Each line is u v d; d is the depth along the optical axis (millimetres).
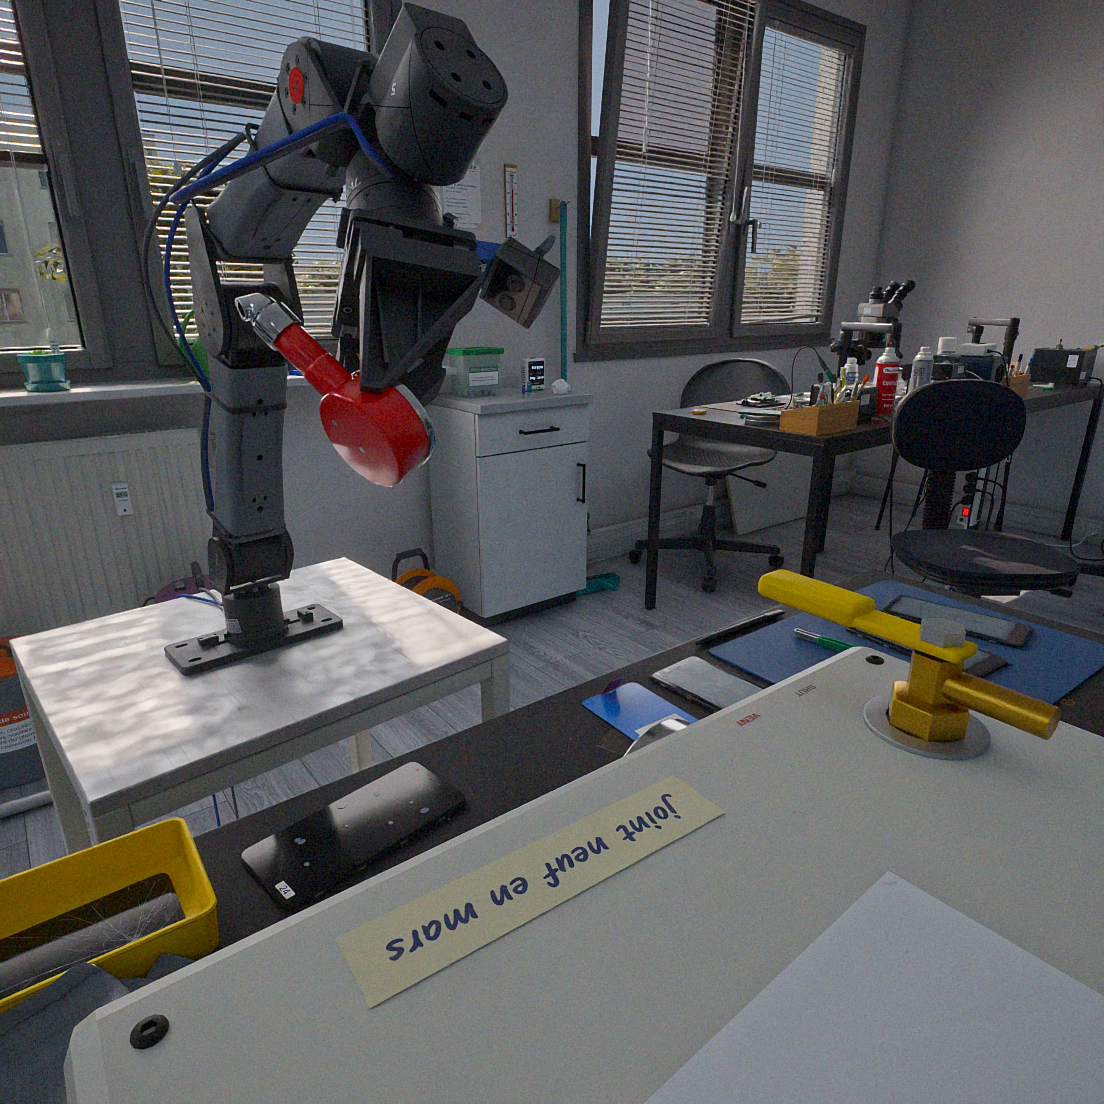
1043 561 1858
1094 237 3259
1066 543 3473
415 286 410
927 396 2040
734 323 3439
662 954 138
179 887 473
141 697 746
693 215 3051
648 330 3113
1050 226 3381
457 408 2368
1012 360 3616
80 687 766
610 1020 125
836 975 133
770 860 161
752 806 178
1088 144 3210
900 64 3722
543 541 2580
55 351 1810
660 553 3364
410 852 507
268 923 449
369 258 385
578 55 2606
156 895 463
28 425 1915
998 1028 123
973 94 3518
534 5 2458
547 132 2610
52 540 1922
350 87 476
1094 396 3219
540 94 2555
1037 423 3585
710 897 151
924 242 3830
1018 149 3419
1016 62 3357
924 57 3654
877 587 961
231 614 829
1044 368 3271
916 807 177
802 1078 115
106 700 741
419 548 2474
